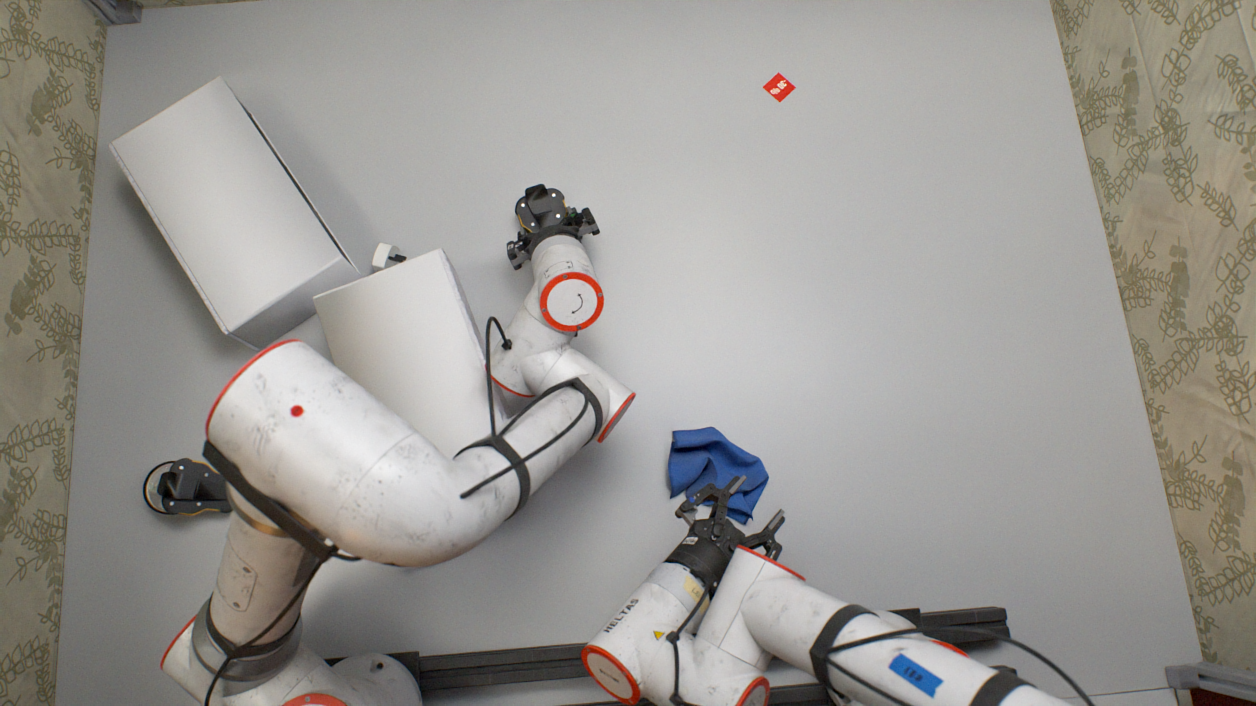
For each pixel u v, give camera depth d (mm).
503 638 1180
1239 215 1053
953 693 665
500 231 1330
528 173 1355
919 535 1219
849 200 1347
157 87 1389
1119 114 1278
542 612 1189
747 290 1308
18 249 1157
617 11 1429
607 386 1057
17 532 1112
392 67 1400
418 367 1157
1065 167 1363
